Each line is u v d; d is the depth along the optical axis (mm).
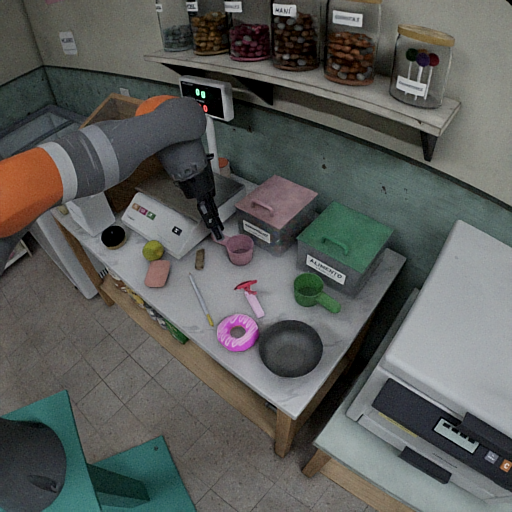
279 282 967
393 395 541
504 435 418
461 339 528
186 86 977
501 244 670
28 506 547
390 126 786
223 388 1425
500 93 541
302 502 1250
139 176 1202
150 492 1278
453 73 588
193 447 1432
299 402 739
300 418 1323
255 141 1145
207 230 1070
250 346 820
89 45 1401
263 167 1204
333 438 767
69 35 1451
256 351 830
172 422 1512
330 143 947
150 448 1415
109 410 1547
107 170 591
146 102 693
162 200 1070
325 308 903
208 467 1370
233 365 807
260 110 1037
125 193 1188
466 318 554
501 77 517
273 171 1184
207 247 1068
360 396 671
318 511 1217
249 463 1378
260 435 1463
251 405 1370
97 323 1891
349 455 735
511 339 515
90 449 1409
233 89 1049
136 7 1040
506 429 416
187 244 1018
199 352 1543
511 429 412
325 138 947
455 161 721
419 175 817
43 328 1870
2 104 1820
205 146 1347
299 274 983
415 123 551
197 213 1018
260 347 784
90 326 1878
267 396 753
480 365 491
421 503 633
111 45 1294
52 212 1241
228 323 846
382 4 582
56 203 521
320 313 893
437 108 581
